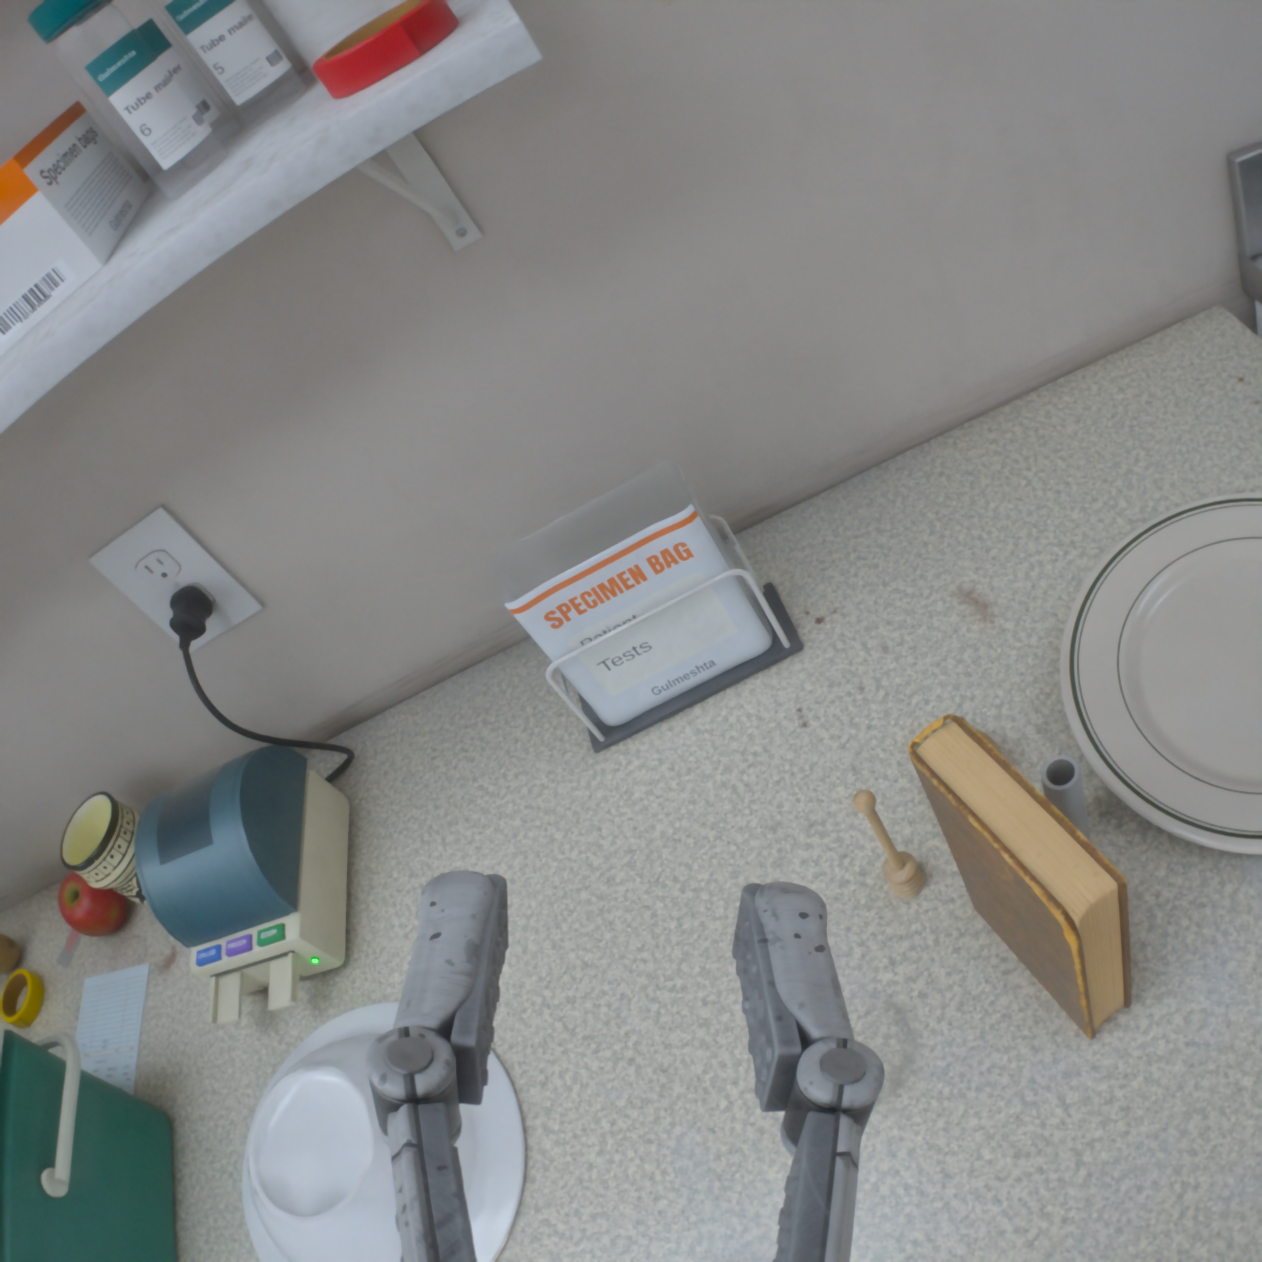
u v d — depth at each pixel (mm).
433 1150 112
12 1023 861
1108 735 562
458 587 822
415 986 137
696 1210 520
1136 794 530
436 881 156
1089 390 750
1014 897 423
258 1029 740
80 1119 623
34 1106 586
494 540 796
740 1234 500
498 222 613
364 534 766
